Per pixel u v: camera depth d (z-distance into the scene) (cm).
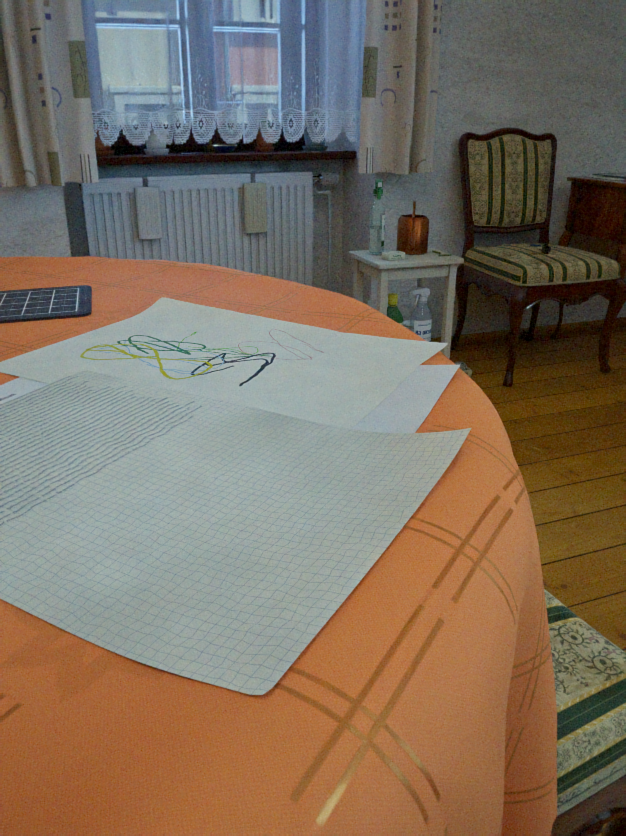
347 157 277.6
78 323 63.7
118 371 51.2
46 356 54.7
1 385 48.8
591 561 158.1
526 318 317.6
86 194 252.0
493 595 27.9
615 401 247.5
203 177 263.8
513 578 30.0
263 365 52.1
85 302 69.8
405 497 32.2
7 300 70.9
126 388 47.8
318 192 285.7
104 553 29.9
